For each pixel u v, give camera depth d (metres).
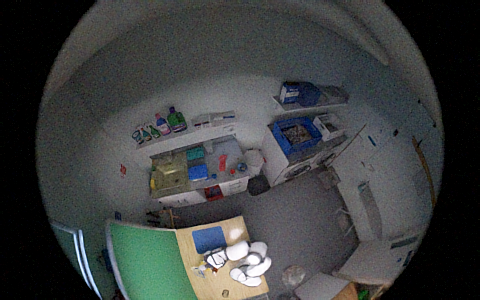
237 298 0.659
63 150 0.270
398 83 0.527
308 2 0.122
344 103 1.523
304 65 1.158
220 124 1.305
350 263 0.988
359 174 1.590
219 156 1.668
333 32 0.778
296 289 1.087
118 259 0.253
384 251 0.501
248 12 0.610
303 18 0.671
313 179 2.404
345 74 1.370
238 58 0.956
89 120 0.632
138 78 0.749
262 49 0.929
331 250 1.483
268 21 0.700
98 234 0.410
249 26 0.722
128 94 0.803
